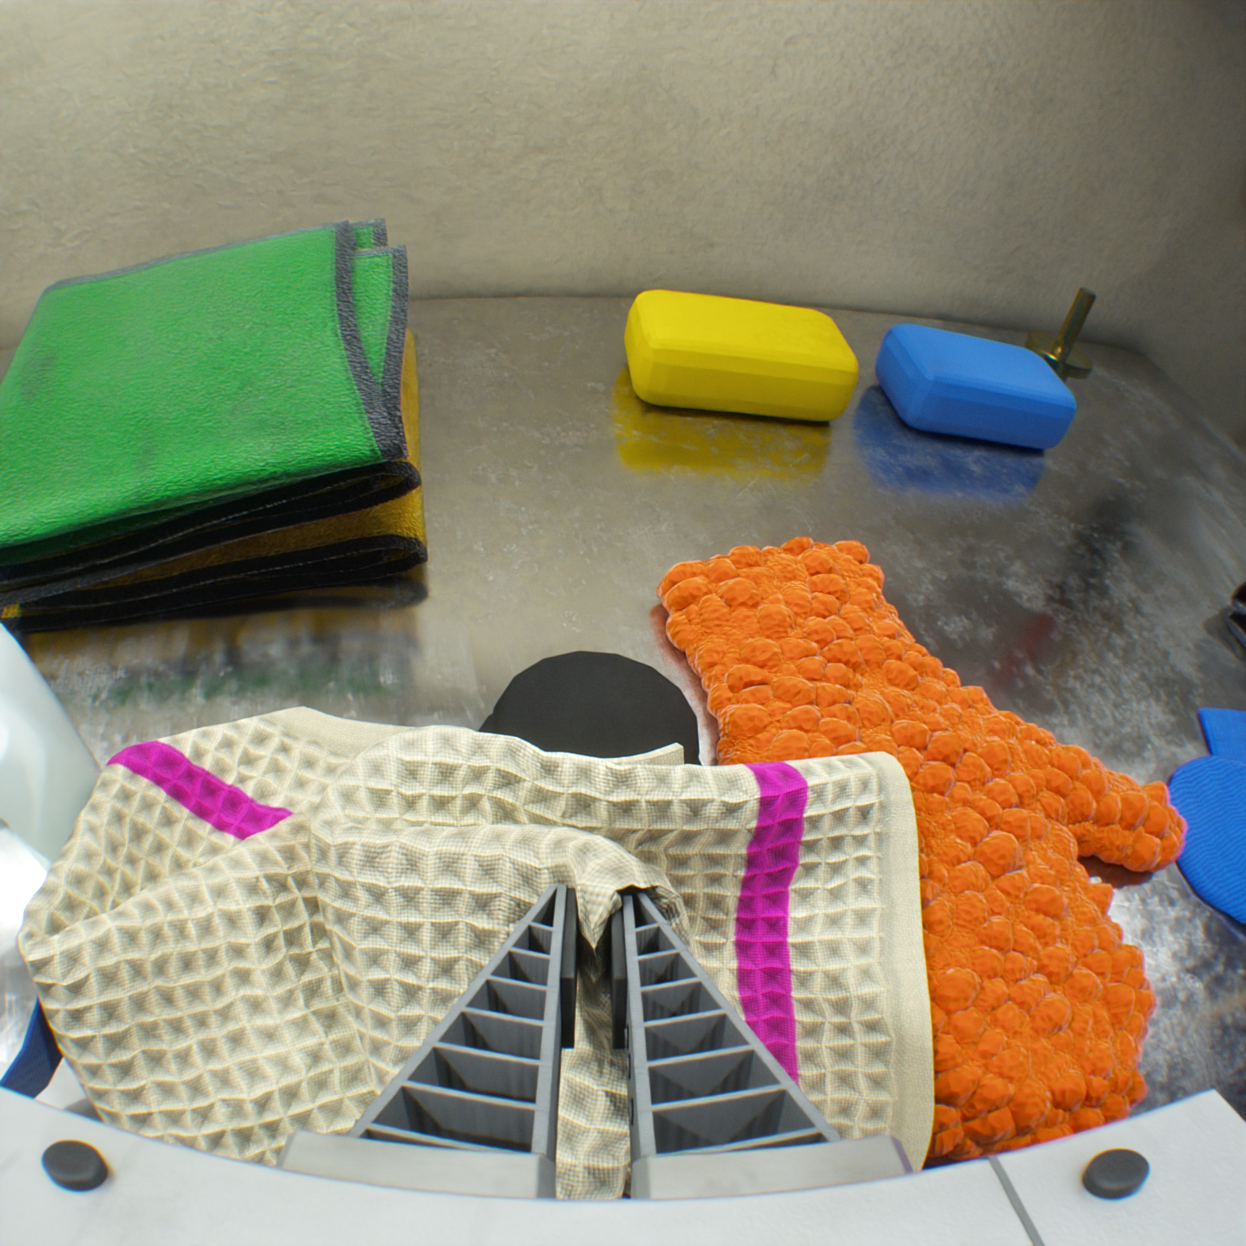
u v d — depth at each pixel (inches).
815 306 21.05
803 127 16.69
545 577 12.49
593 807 7.56
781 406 15.86
